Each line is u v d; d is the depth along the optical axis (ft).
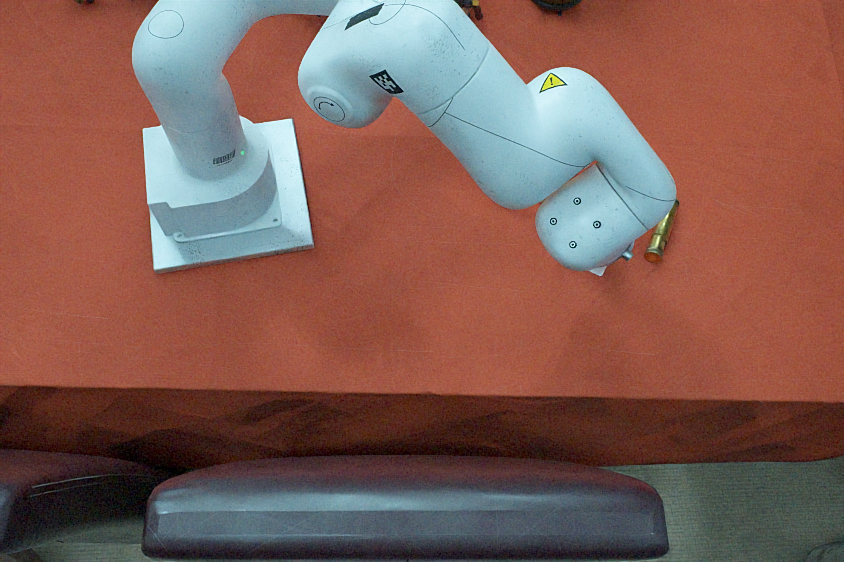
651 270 3.070
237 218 2.944
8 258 2.989
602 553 1.922
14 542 1.924
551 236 2.159
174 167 2.852
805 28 3.646
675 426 3.171
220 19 2.346
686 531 5.064
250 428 3.201
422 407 2.958
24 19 3.496
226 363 2.839
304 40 3.504
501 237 3.109
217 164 2.725
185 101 2.383
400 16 1.771
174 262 2.963
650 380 2.872
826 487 5.220
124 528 2.946
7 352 2.825
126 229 3.062
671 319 2.983
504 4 3.641
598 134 1.941
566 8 3.549
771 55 3.568
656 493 2.000
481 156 1.953
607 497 1.969
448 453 3.506
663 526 1.943
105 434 3.300
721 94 3.460
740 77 3.506
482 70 1.833
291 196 3.106
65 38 3.458
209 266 3.006
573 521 1.934
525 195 2.032
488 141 1.916
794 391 2.872
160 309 2.922
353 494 1.951
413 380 2.837
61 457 2.466
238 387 2.801
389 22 1.783
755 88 3.482
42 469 2.152
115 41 3.462
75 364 2.815
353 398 2.870
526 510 1.941
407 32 1.757
